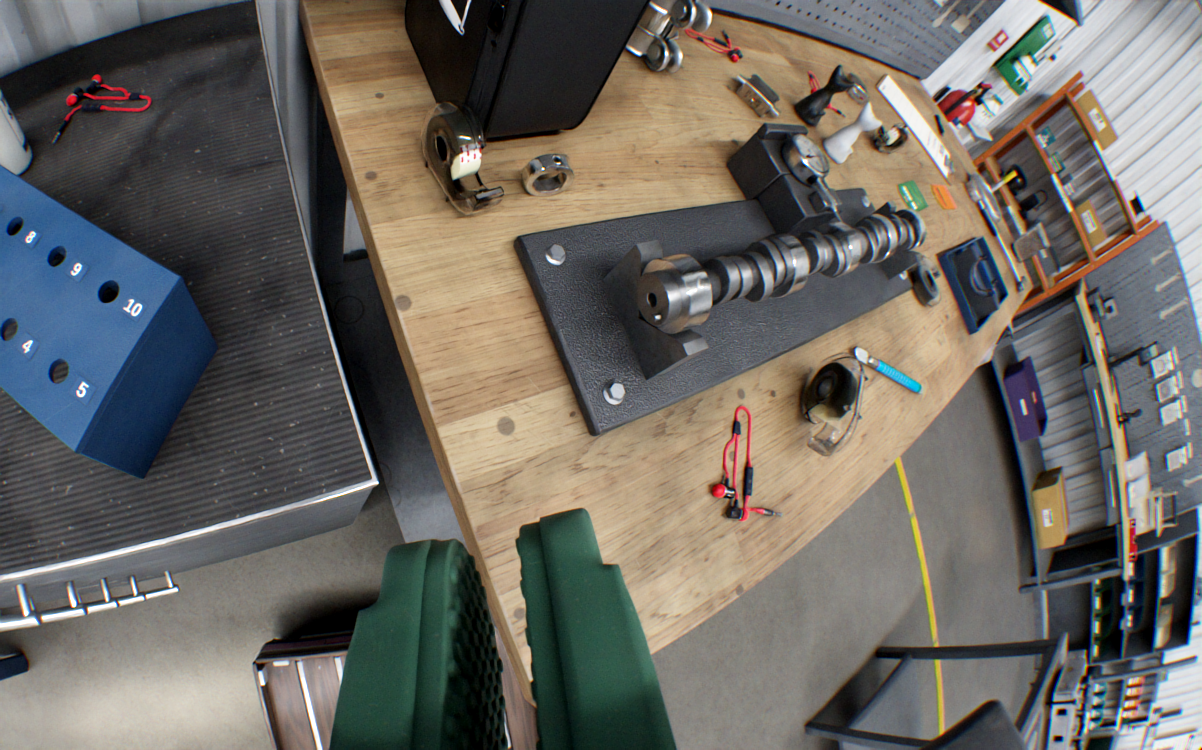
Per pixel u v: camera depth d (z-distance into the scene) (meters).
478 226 0.442
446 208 0.441
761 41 0.733
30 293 0.231
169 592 0.730
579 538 0.069
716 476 0.417
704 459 0.419
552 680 0.050
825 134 0.674
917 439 1.748
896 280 0.572
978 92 1.066
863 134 0.731
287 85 0.653
